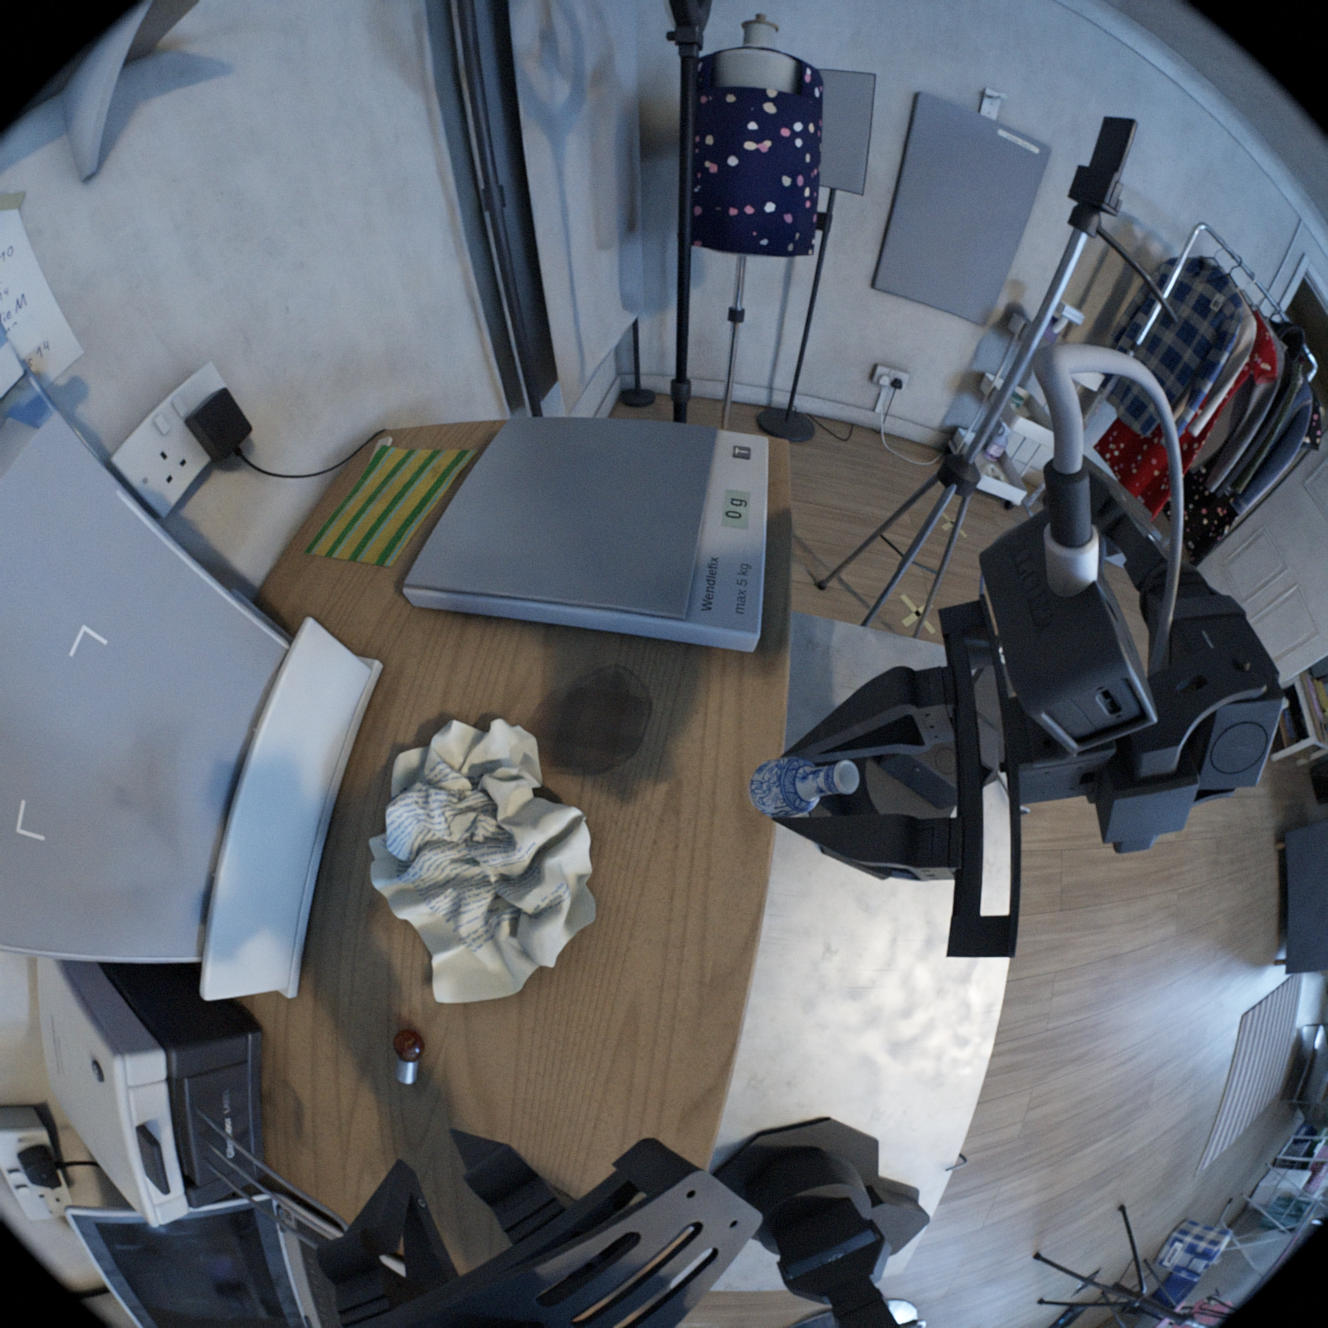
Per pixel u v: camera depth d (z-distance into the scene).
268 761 0.208
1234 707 0.062
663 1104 0.195
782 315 1.321
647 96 0.557
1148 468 0.870
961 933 0.108
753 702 0.319
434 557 0.339
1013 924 0.093
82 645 0.083
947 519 1.442
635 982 0.235
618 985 0.234
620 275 0.957
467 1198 0.143
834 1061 0.341
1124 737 0.091
